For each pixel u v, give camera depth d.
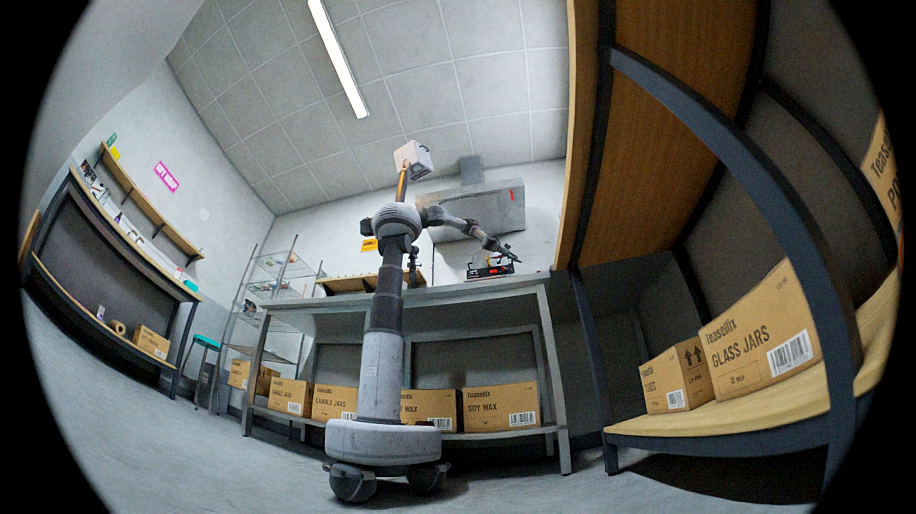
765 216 0.150
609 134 0.603
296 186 2.825
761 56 0.267
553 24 1.592
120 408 0.236
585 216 0.799
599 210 0.835
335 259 2.465
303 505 0.367
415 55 1.822
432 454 0.683
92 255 0.630
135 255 0.916
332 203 3.034
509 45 1.768
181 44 1.106
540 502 0.490
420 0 1.450
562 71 1.925
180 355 1.161
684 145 0.601
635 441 0.448
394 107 2.190
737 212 0.612
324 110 2.129
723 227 0.702
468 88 2.084
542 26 1.616
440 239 2.288
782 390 0.133
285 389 1.247
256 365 1.240
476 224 1.457
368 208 2.814
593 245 0.994
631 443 0.467
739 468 0.195
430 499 0.586
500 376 1.576
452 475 0.942
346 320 1.559
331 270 2.391
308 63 1.736
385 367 0.842
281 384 1.272
